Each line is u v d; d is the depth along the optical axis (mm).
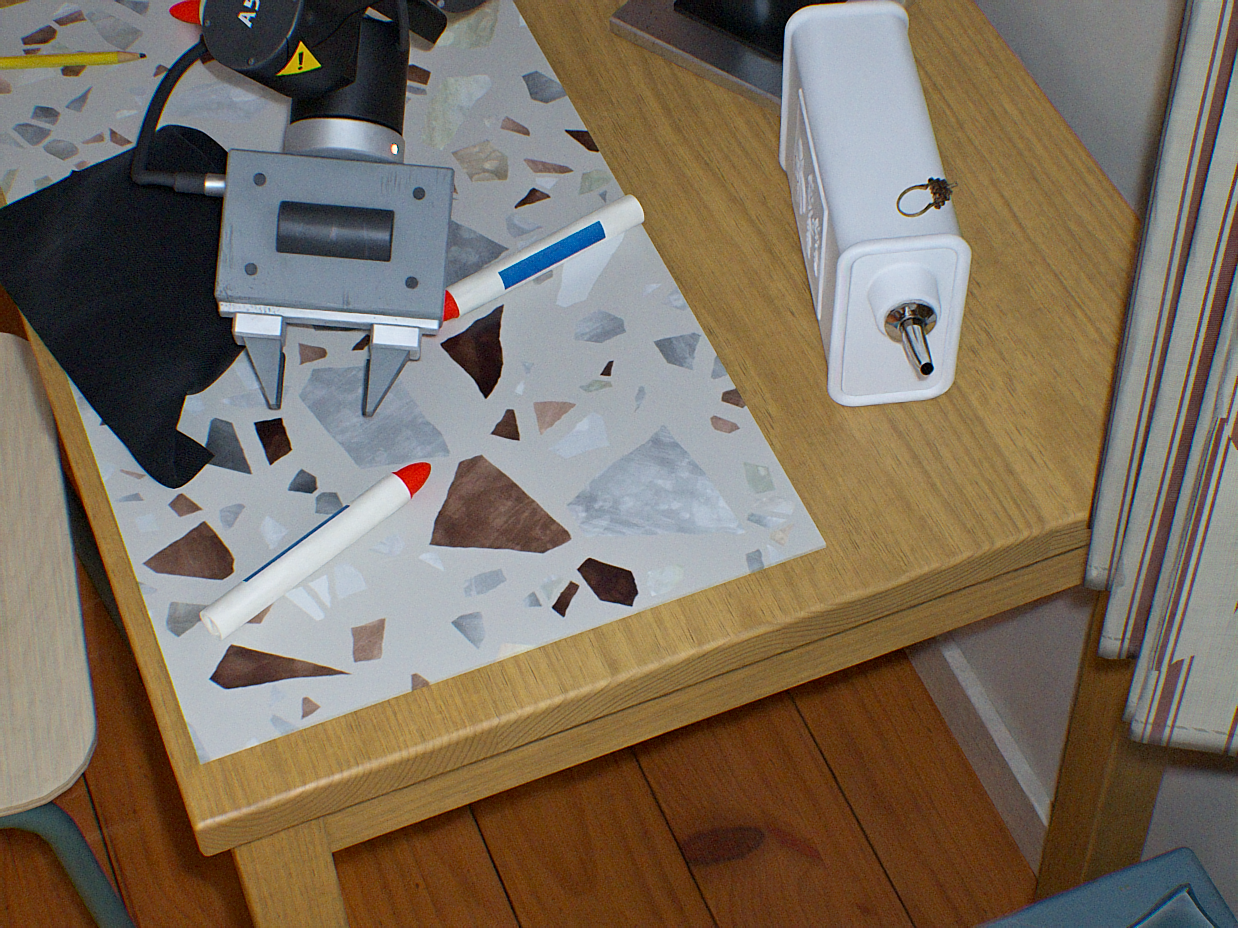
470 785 1218
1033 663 1800
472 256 1313
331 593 1175
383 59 1198
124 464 1230
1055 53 1444
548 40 1426
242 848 1162
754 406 1245
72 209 1332
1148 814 1528
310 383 1260
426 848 1935
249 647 1157
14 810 1445
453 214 1334
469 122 1379
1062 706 1772
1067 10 1411
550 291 1295
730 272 1305
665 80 1401
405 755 1121
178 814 1962
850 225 1164
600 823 1944
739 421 1235
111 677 2047
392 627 1161
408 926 1892
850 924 1881
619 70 1408
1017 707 1863
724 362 1264
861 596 1171
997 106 1379
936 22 1425
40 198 1349
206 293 1277
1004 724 1900
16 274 1313
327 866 1203
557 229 1324
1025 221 1322
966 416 1237
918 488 1208
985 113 1376
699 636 1157
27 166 1368
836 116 1208
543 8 1444
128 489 1219
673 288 1294
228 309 1190
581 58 1415
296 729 1128
